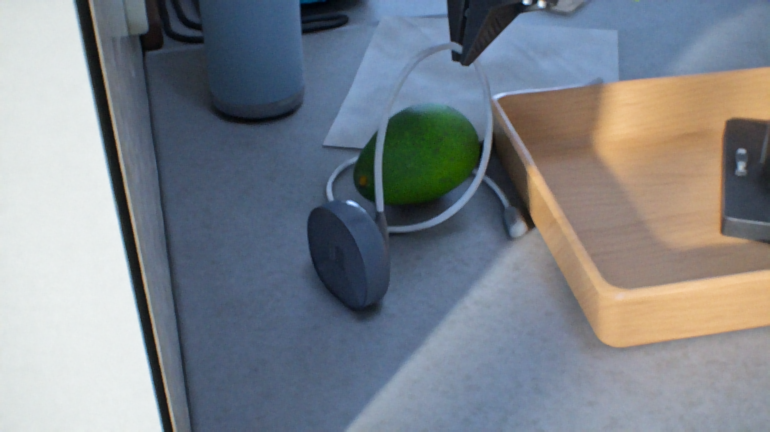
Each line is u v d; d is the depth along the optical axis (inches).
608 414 21.12
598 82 29.83
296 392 21.87
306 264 25.75
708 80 30.06
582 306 23.54
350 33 37.82
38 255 13.16
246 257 26.06
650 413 21.12
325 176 29.31
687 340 23.02
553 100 29.43
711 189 27.90
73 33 11.62
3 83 11.74
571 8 39.07
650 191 27.87
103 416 15.00
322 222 23.72
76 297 13.69
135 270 15.55
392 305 24.31
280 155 30.37
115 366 14.53
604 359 22.55
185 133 31.63
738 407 21.20
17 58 11.61
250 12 29.70
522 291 24.66
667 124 30.43
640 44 36.54
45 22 11.46
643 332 22.37
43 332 13.87
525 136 29.75
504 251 26.05
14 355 13.96
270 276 25.36
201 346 23.19
